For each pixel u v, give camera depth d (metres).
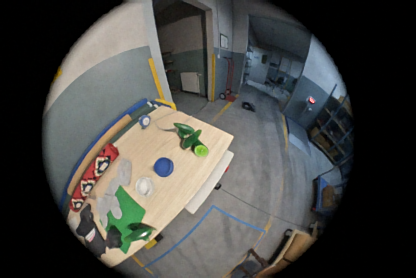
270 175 0.876
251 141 1.257
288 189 0.673
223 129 1.455
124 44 0.252
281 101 2.278
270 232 0.393
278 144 1.158
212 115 1.714
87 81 0.197
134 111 0.599
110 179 0.249
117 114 0.574
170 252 0.379
